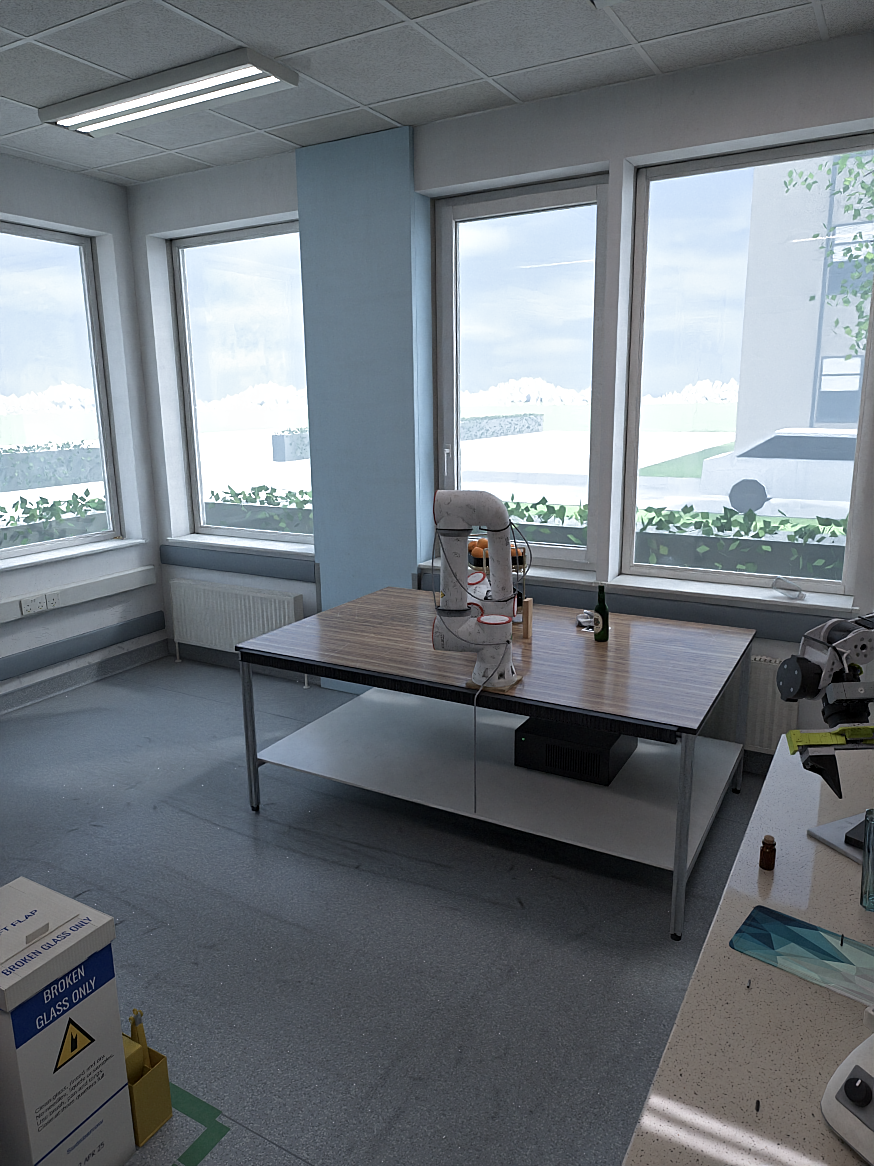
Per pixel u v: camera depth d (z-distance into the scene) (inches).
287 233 178.66
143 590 205.52
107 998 67.73
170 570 208.10
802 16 108.71
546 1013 87.88
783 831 56.53
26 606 175.20
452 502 103.23
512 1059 81.87
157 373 196.20
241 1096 78.03
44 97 133.21
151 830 126.63
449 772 124.66
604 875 112.89
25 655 177.91
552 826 108.60
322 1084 79.25
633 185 139.11
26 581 177.37
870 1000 40.66
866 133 122.68
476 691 105.06
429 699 154.83
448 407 166.37
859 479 132.39
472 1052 82.82
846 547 135.61
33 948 63.42
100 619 195.13
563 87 132.49
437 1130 74.08
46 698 183.78
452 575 104.85
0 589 172.35
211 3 102.59
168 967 95.95
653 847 103.19
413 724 143.14
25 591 177.40
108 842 123.38
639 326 144.91
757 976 42.57
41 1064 62.73
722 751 130.42
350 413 168.62
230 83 123.90
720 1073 36.55
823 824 57.36
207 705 178.09
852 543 134.82
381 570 172.83
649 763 126.61
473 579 116.04
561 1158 71.18
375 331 161.64
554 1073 80.10
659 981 92.39
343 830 125.72
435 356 165.91
